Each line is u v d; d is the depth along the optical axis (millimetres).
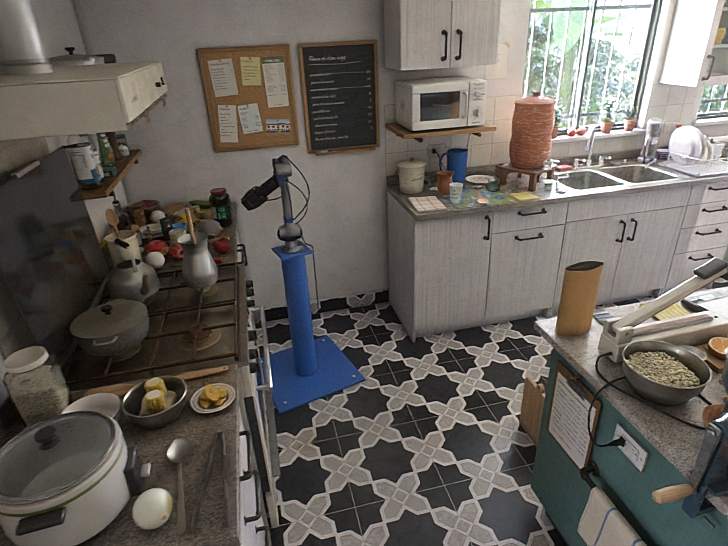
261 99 2787
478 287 3037
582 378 1561
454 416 2526
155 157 2795
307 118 2889
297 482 2196
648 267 3312
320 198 3140
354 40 2782
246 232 3118
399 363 2942
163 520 1014
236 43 2645
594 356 1499
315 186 3097
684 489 1057
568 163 3454
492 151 3286
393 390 2726
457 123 2751
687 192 3112
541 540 1905
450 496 2099
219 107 2751
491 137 3240
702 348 1481
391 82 2932
